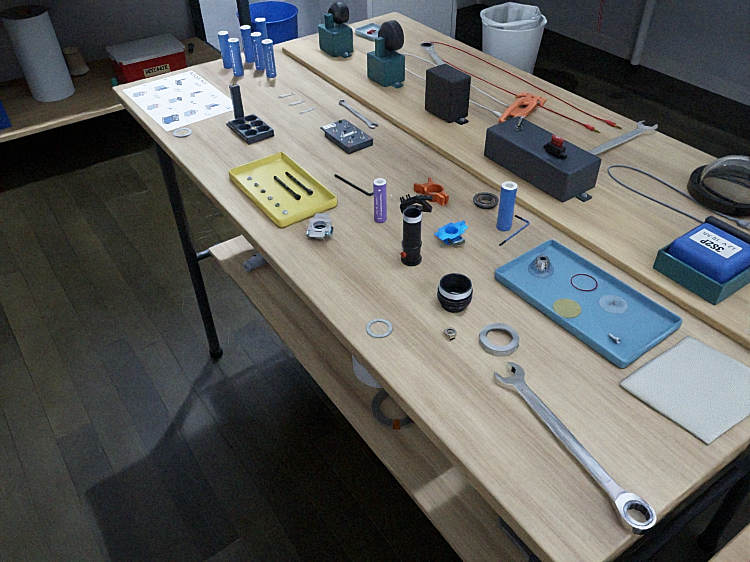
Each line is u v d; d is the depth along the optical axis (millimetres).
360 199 990
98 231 2222
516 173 1006
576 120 1163
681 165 1042
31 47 2341
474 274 853
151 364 1763
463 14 3712
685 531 1383
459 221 912
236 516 1425
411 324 786
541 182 968
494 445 655
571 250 865
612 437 660
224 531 1400
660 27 2997
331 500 1448
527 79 1294
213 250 1550
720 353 736
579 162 939
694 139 2602
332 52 1361
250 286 1449
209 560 1354
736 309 778
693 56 2923
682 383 705
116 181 2459
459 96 1117
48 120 2361
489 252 887
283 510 1433
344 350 1298
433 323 787
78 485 1493
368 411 1184
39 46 2349
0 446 1578
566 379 718
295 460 1527
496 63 1355
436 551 1357
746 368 719
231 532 1398
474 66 1347
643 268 837
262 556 1357
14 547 1388
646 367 722
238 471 1509
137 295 1973
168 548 1375
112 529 1411
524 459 643
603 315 787
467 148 1075
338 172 1050
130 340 1832
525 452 649
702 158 1056
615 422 674
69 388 1707
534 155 959
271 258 891
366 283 844
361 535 1386
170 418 1626
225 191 1014
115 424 1617
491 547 990
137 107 1235
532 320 787
